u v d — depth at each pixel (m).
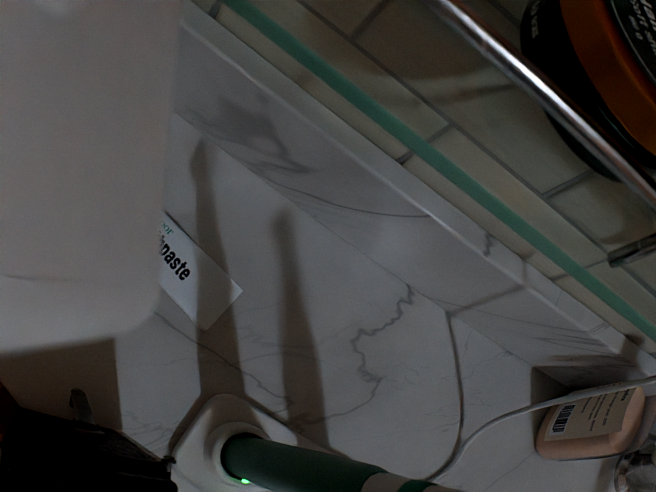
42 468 0.132
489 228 0.351
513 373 0.406
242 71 0.321
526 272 0.348
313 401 0.324
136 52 0.054
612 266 0.133
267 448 0.225
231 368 0.312
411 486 0.138
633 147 0.136
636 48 0.134
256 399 0.308
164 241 0.322
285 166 0.366
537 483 0.356
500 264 0.341
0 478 0.140
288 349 0.336
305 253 0.379
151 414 0.273
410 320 0.390
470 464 0.344
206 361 0.307
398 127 0.125
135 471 0.162
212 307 0.324
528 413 0.391
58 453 0.150
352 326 0.366
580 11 0.139
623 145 0.137
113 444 0.193
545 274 0.358
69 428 0.195
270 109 0.332
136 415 0.268
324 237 0.393
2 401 0.230
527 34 0.158
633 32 0.138
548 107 0.110
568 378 0.409
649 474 0.363
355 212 0.366
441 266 0.366
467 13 0.107
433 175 0.340
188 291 0.320
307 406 0.320
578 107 0.110
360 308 0.376
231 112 0.352
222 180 0.377
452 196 0.345
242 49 0.328
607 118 0.136
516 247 0.352
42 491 0.127
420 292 0.403
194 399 0.290
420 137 0.125
